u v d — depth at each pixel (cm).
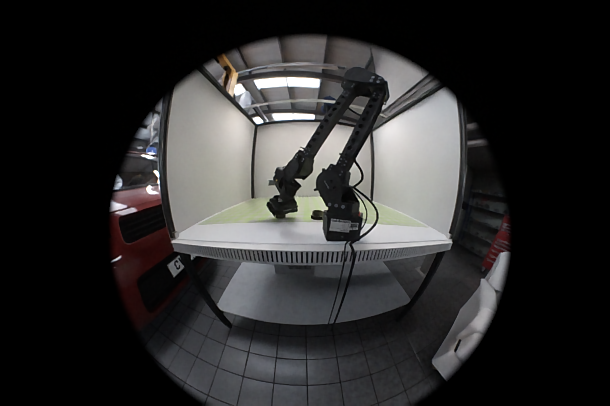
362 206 91.9
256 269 104.6
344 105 21.2
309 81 229.9
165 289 37.0
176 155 24.9
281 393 25.6
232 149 73.7
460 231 180.5
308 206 80.0
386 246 32.0
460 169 22.6
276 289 84.9
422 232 43.5
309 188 137.2
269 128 104.0
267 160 121.6
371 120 19.6
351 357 48.7
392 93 85.5
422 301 77.5
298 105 431.0
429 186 50.4
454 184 30.0
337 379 34.6
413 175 64.1
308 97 349.8
